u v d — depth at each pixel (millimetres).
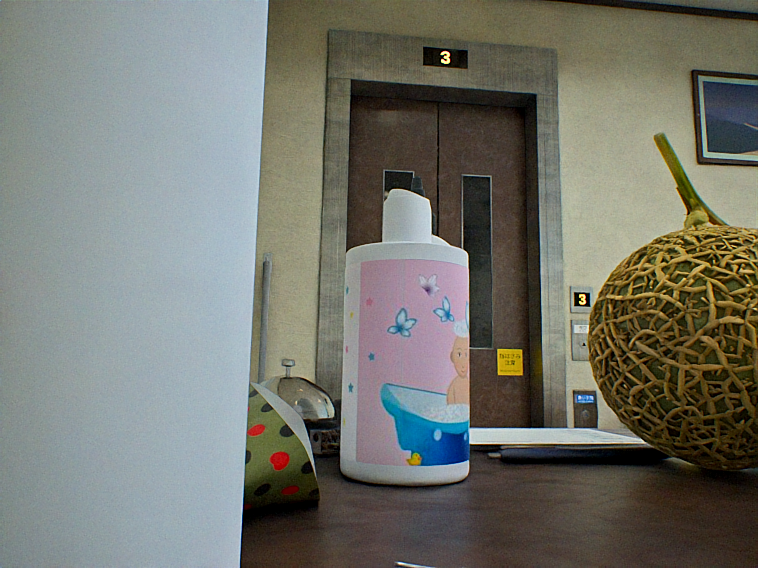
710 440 313
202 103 117
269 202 2099
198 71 117
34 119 103
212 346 115
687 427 316
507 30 2319
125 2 110
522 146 2377
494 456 353
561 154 2267
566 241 2216
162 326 107
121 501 99
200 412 112
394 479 276
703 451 326
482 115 2376
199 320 113
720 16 2441
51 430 96
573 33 2353
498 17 2323
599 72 2341
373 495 256
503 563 168
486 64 2272
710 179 2330
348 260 315
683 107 2364
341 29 2233
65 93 104
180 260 110
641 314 327
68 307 99
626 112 2329
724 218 2312
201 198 115
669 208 2289
